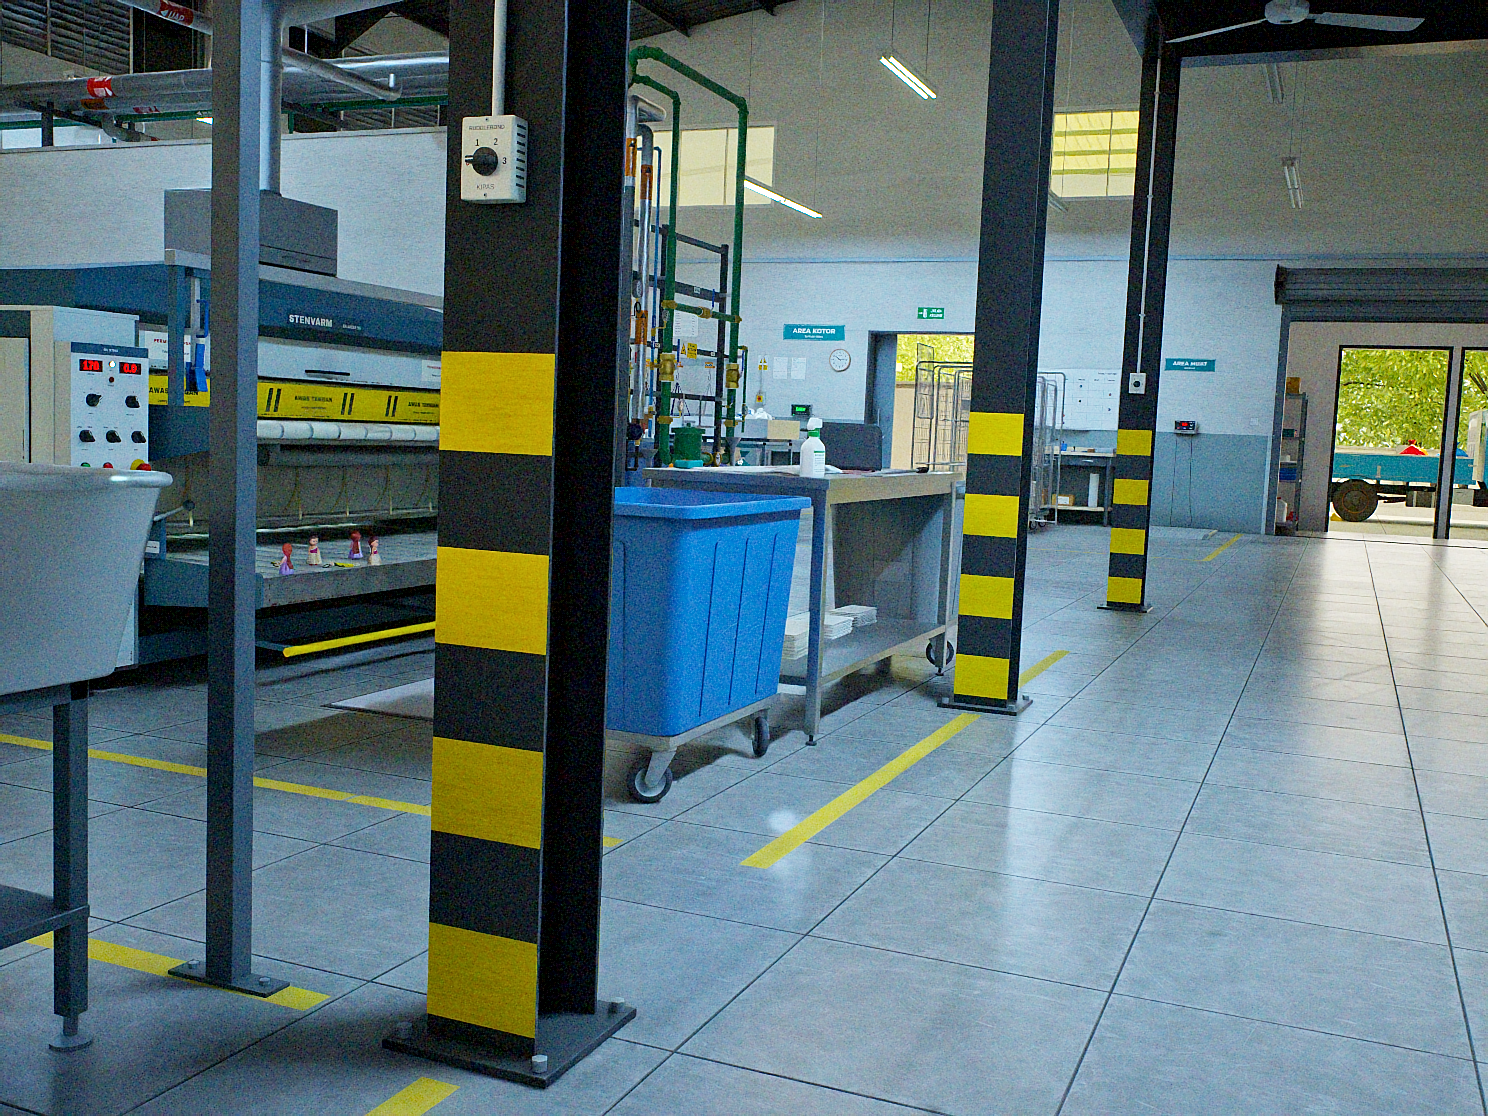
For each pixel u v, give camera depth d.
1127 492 8.553
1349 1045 2.400
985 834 3.588
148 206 8.816
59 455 4.531
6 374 4.564
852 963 2.675
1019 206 5.063
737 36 19.349
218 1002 2.377
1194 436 17.383
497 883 2.183
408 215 8.072
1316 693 5.917
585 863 2.341
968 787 4.065
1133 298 8.463
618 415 7.501
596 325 2.265
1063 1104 2.143
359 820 3.474
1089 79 17.580
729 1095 2.124
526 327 2.096
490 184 2.055
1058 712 5.255
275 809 3.538
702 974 2.589
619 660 3.692
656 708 3.674
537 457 2.104
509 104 2.082
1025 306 5.078
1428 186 16.203
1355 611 9.102
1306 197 16.709
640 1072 2.187
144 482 2.119
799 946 2.751
